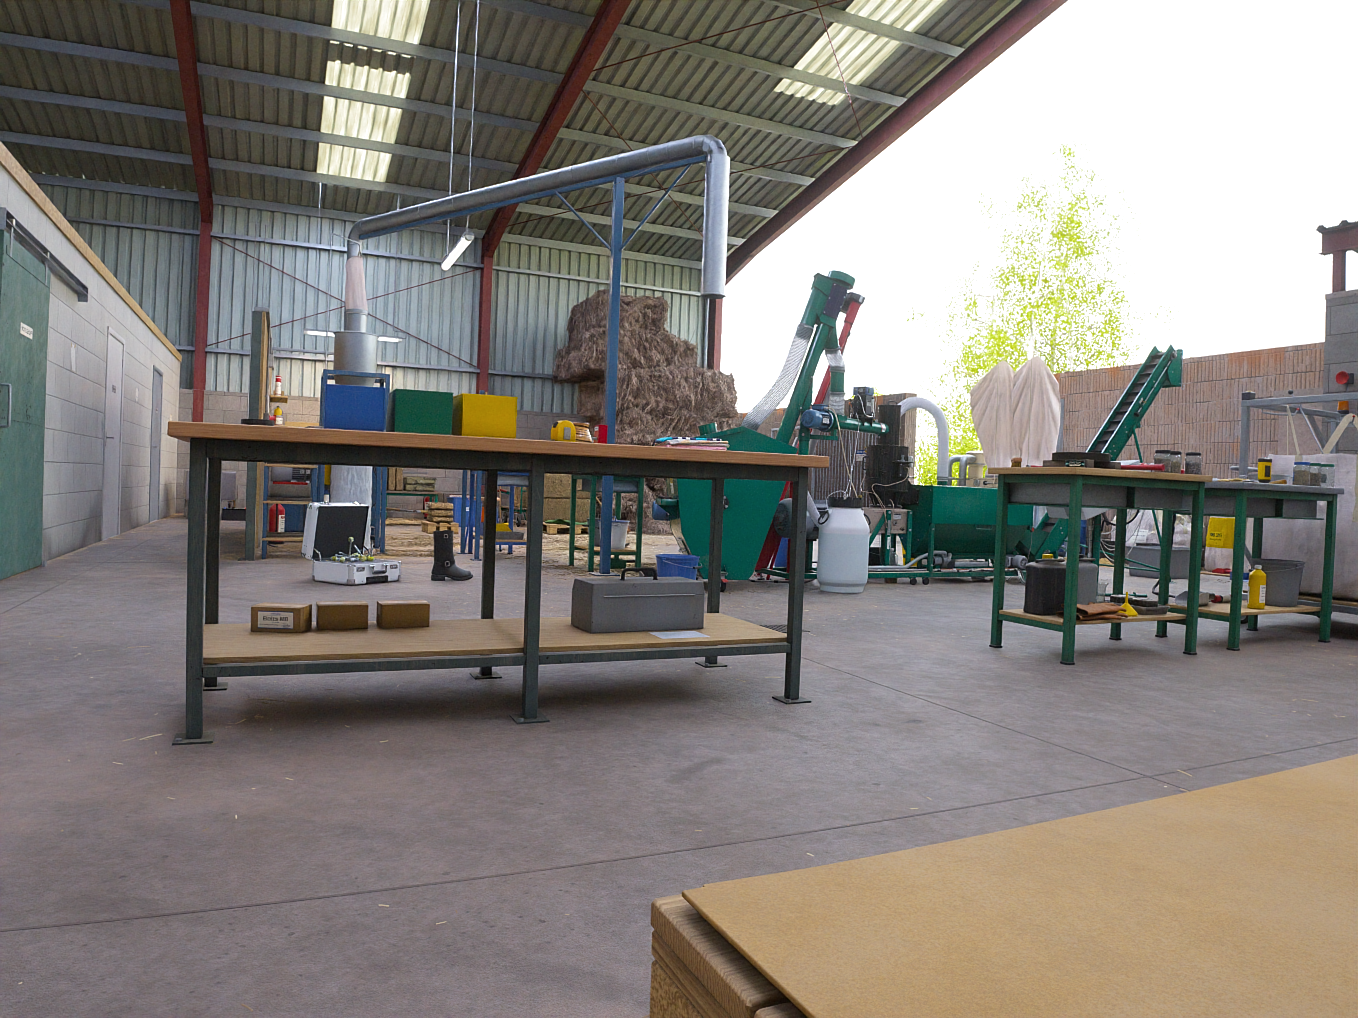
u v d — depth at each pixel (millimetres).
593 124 13548
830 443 17838
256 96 12344
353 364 8412
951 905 603
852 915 585
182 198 14734
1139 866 672
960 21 11443
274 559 7466
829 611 5523
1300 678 3754
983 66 11626
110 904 1427
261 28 11006
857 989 495
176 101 12309
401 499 16150
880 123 13511
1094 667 3913
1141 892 625
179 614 4414
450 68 12020
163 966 1255
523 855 1731
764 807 2052
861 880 640
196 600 2343
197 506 2336
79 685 2874
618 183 7152
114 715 2548
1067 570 3967
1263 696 3378
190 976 1235
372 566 6006
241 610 4638
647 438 14895
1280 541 5300
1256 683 3630
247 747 2324
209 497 2913
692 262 18624
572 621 3219
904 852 694
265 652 2503
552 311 17477
